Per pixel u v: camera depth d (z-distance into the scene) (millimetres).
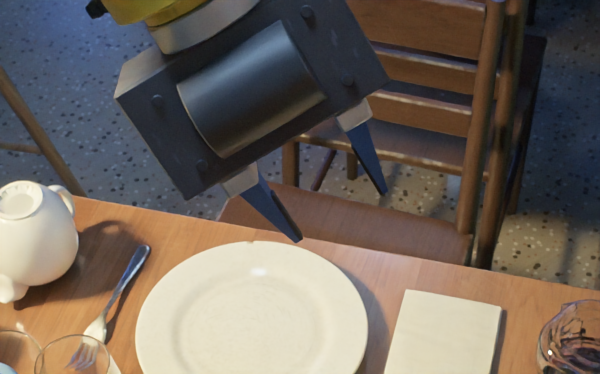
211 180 548
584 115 2535
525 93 1880
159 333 1128
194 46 520
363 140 567
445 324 1137
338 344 1112
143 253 1231
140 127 533
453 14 1422
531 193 2351
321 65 528
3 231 1120
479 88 1476
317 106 536
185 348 1122
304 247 1236
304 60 512
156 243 1247
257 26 517
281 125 531
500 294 1176
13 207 1138
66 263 1167
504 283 1188
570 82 2627
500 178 1723
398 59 1611
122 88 529
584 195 2342
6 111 2607
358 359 1093
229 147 525
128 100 527
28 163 2468
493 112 1845
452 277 1196
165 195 2378
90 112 2594
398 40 1483
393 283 1193
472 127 1520
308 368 1099
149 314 1145
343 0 516
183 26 514
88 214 1284
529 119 2109
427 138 1800
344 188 2378
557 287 1181
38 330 1158
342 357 1098
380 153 1784
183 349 1121
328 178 2403
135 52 2764
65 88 2665
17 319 1170
